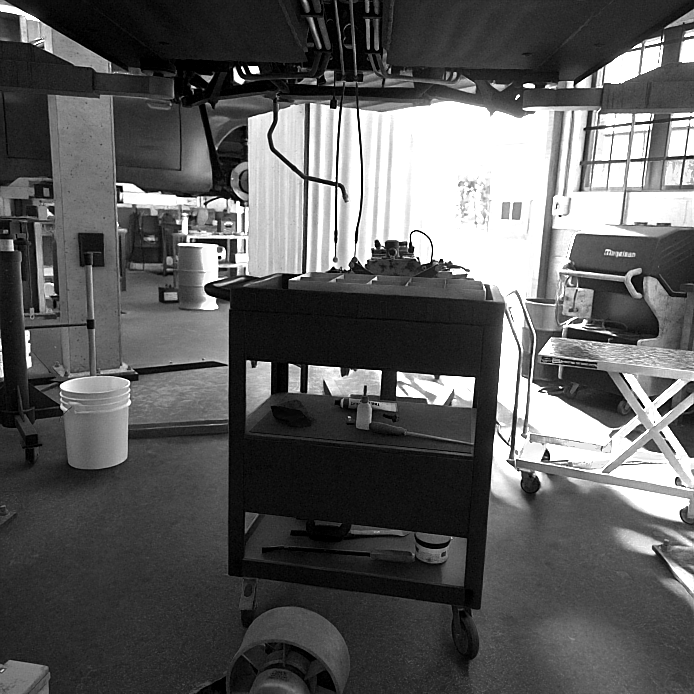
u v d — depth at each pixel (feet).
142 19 5.852
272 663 4.887
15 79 7.215
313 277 6.171
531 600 6.946
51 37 13.211
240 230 33.944
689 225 14.525
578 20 5.418
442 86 8.855
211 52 6.960
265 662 4.928
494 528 8.498
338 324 5.604
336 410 6.744
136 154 16.412
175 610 6.551
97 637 6.122
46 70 7.243
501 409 13.762
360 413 6.159
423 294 5.598
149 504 8.823
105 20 5.944
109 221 14.379
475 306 5.371
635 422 10.083
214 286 5.971
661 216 15.026
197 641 6.102
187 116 16.864
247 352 5.798
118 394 9.886
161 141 16.613
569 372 14.526
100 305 14.595
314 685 4.905
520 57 6.693
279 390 7.384
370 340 5.580
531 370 10.594
